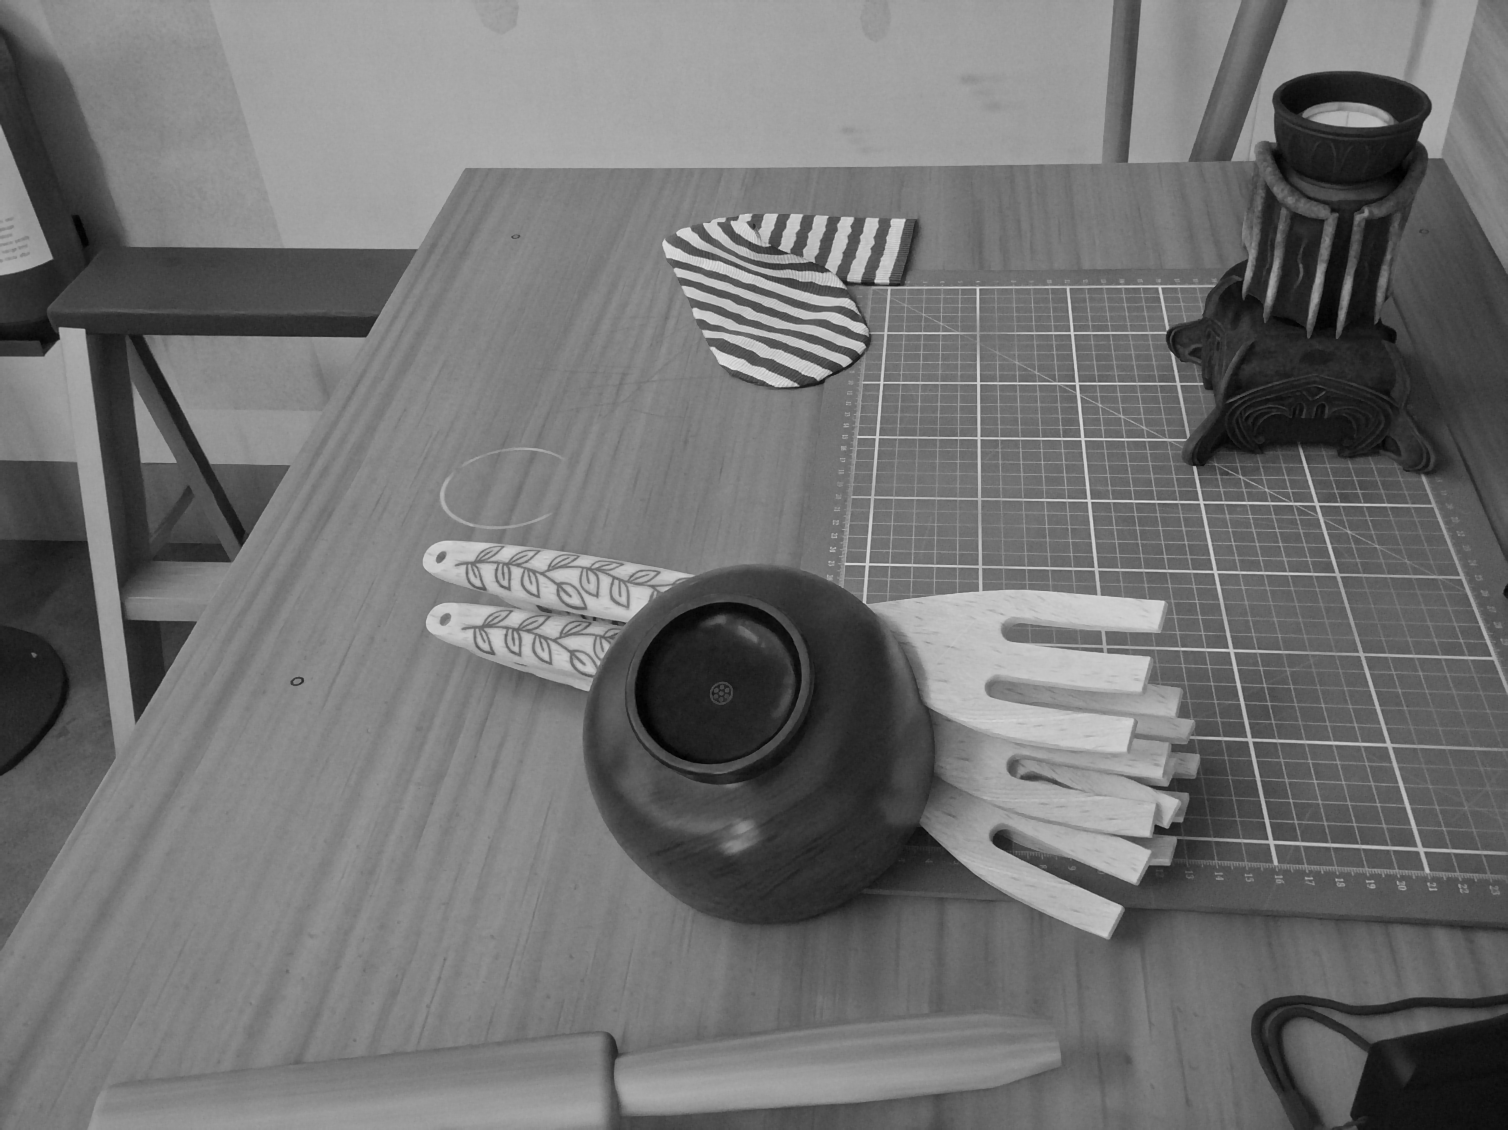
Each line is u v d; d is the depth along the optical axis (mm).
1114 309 839
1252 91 1096
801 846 486
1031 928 527
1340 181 658
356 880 559
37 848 1752
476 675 641
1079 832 526
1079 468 726
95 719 1912
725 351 822
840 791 487
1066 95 1653
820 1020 503
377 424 795
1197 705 600
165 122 1776
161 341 1969
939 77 1653
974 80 1652
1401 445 707
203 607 1597
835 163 1726
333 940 539
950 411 770
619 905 543
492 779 594
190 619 1609
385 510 735
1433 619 632
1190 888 532
